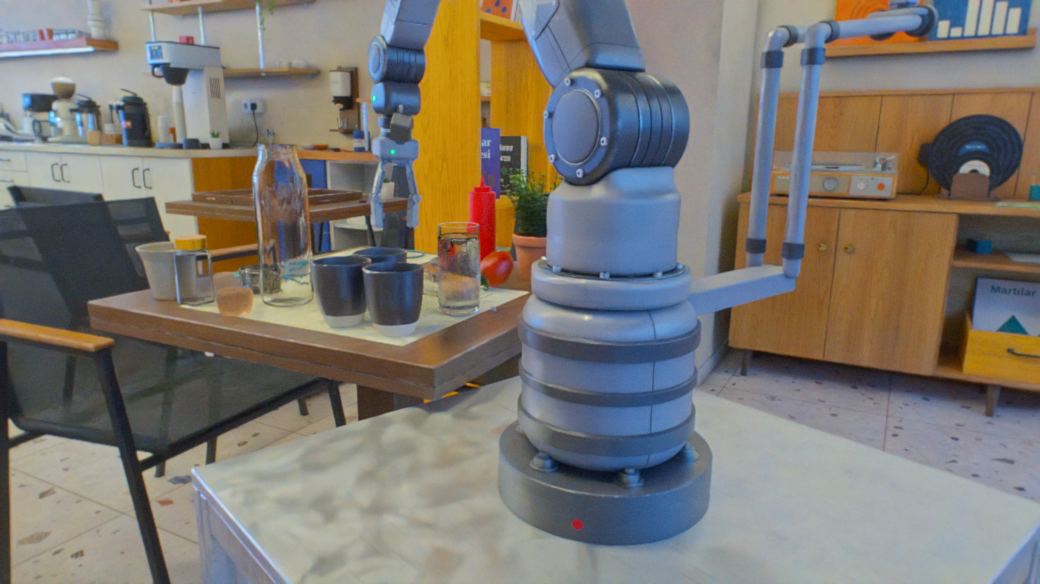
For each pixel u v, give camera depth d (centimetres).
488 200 140.7
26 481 208.8
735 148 302.5
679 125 58.8
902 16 81.9
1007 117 272.3
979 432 249.2
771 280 73.2
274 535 59.9
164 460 133.6
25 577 164.7
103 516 190.1
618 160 56.3
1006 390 290.3
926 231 255.6
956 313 292.1
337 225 409.9
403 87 89.2
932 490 68.7
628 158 56.8
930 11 85.2
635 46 60.5
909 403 275.1
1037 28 264.8
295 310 110.1
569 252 59.1
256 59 455.5
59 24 545.0
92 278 167.0
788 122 309.2
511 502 63.5
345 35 417.7
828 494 67.6
